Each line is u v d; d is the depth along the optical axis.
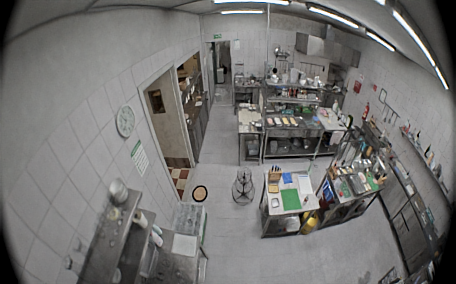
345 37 3.386
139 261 0.820
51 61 0.301
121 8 0.816
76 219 0.490
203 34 4.077
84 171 0.623
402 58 1.185
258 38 4.090
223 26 3.989
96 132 0.756
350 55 2.967
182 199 2.765
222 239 2.169
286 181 1.865
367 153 2.698
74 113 0.540
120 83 1.006
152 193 1.553
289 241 1.991
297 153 3.108
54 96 0.365
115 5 0.739
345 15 1.292
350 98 3.700
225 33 4.106
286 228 1.993
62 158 0.440
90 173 0.679
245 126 2.949
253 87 4.359
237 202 2.535
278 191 1.767
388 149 1.851
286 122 2.827
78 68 0.531
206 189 2.921
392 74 1.642
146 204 1.403
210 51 5.039
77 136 0.572
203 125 4.016
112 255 0.586
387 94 1.933
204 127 4.141
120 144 1.041
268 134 2.867
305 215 1.951
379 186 1.378
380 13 0.517
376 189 1.366
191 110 3.497
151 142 1.585
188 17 2.641
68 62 0.437
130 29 1.027
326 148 3.105
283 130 2.761
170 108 2.521
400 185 1.224
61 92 0.416
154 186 1.613
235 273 1.756
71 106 0.510
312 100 2.687
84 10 0.457
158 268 1.148
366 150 2.781
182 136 2.848
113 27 0.798
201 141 3.710
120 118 1.011
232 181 3.034
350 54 2.951
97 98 0.750
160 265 1.175
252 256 1.921
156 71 1.636
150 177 1.535
